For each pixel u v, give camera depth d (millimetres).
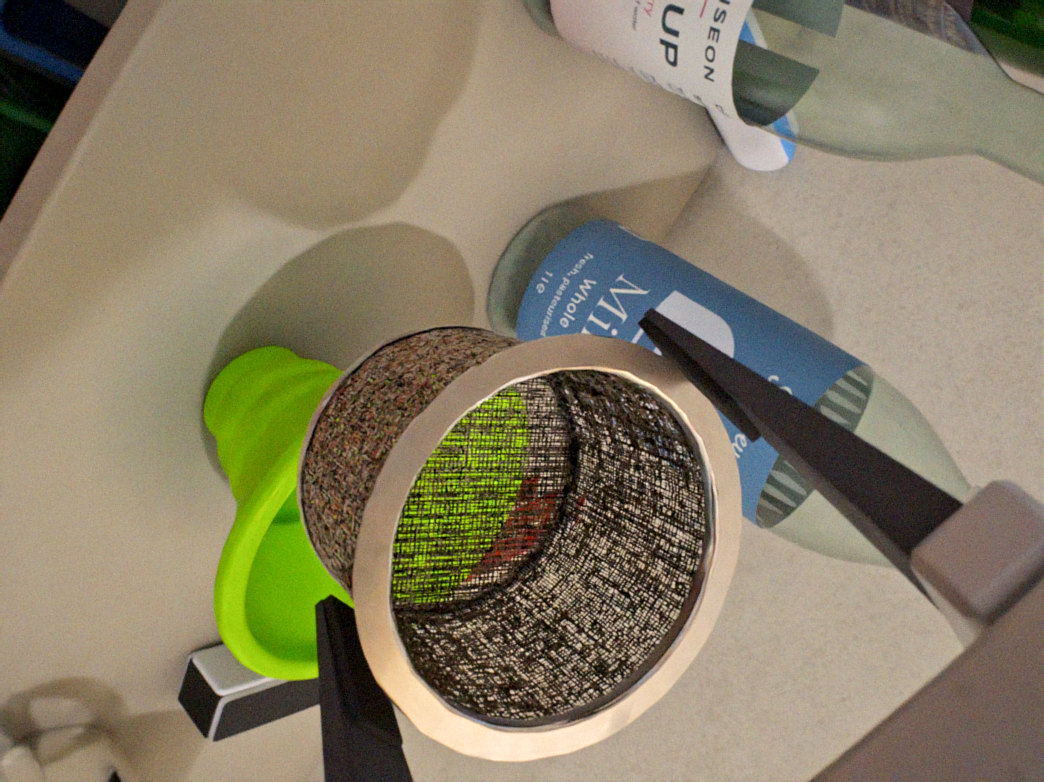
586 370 191
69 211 289
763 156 532
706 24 315
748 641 501
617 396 191
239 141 321
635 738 519
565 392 218
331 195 363
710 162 555
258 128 324
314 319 391
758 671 495
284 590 355
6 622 354
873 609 474
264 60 312
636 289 417
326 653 164
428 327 204
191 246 330
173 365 351
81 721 415
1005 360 469
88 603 382
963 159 502
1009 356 469
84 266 303
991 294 480
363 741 150
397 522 147
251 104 317
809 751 473
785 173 552
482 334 197
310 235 366
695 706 507
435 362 177
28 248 286
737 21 307
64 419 328
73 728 410
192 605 430
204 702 437
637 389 177
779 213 548
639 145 493
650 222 542
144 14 280
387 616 148
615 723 173
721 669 505
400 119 368
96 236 301
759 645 498
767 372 379
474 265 447
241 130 320
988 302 480
